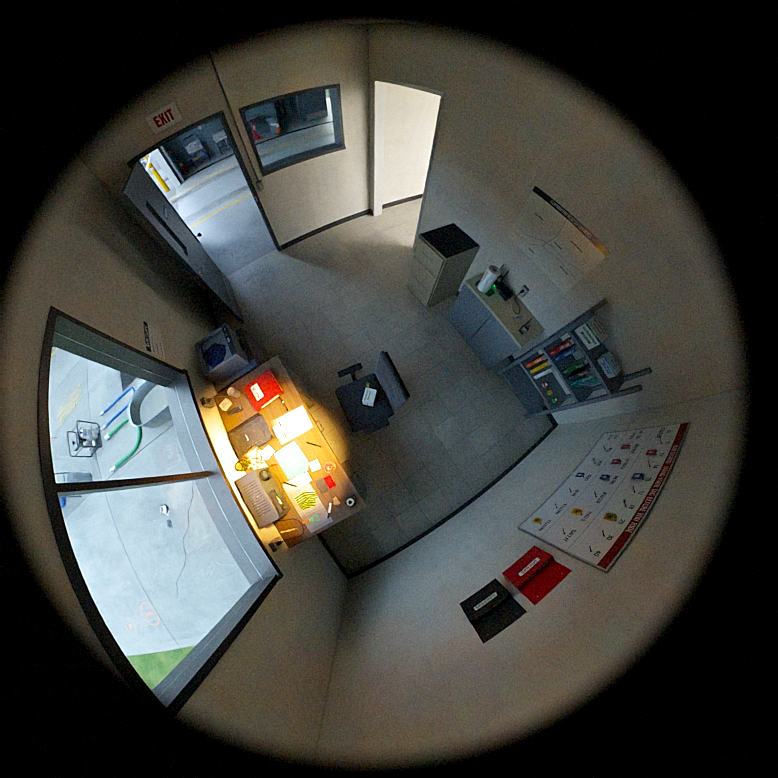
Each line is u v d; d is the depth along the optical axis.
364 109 1.662
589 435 1.654
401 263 3.045
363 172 2.559
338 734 0.420
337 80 1.232
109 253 1.003
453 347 2.714
